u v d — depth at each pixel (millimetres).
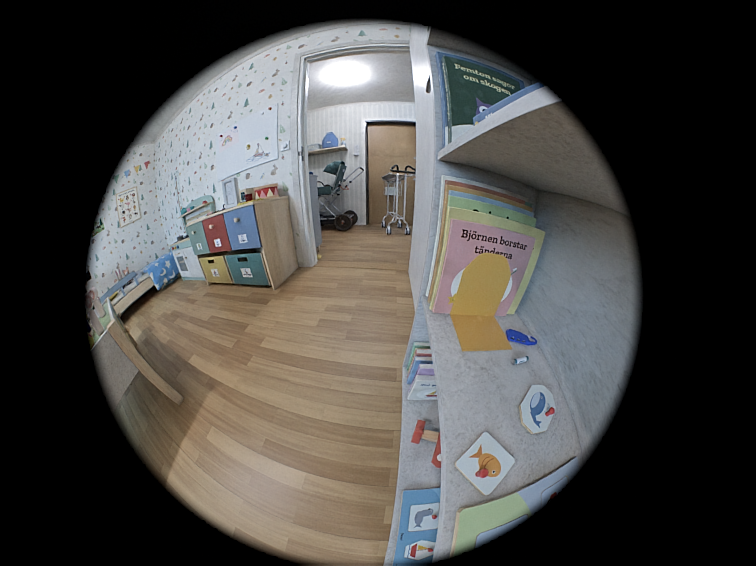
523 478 65
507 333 278
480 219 243
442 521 58
